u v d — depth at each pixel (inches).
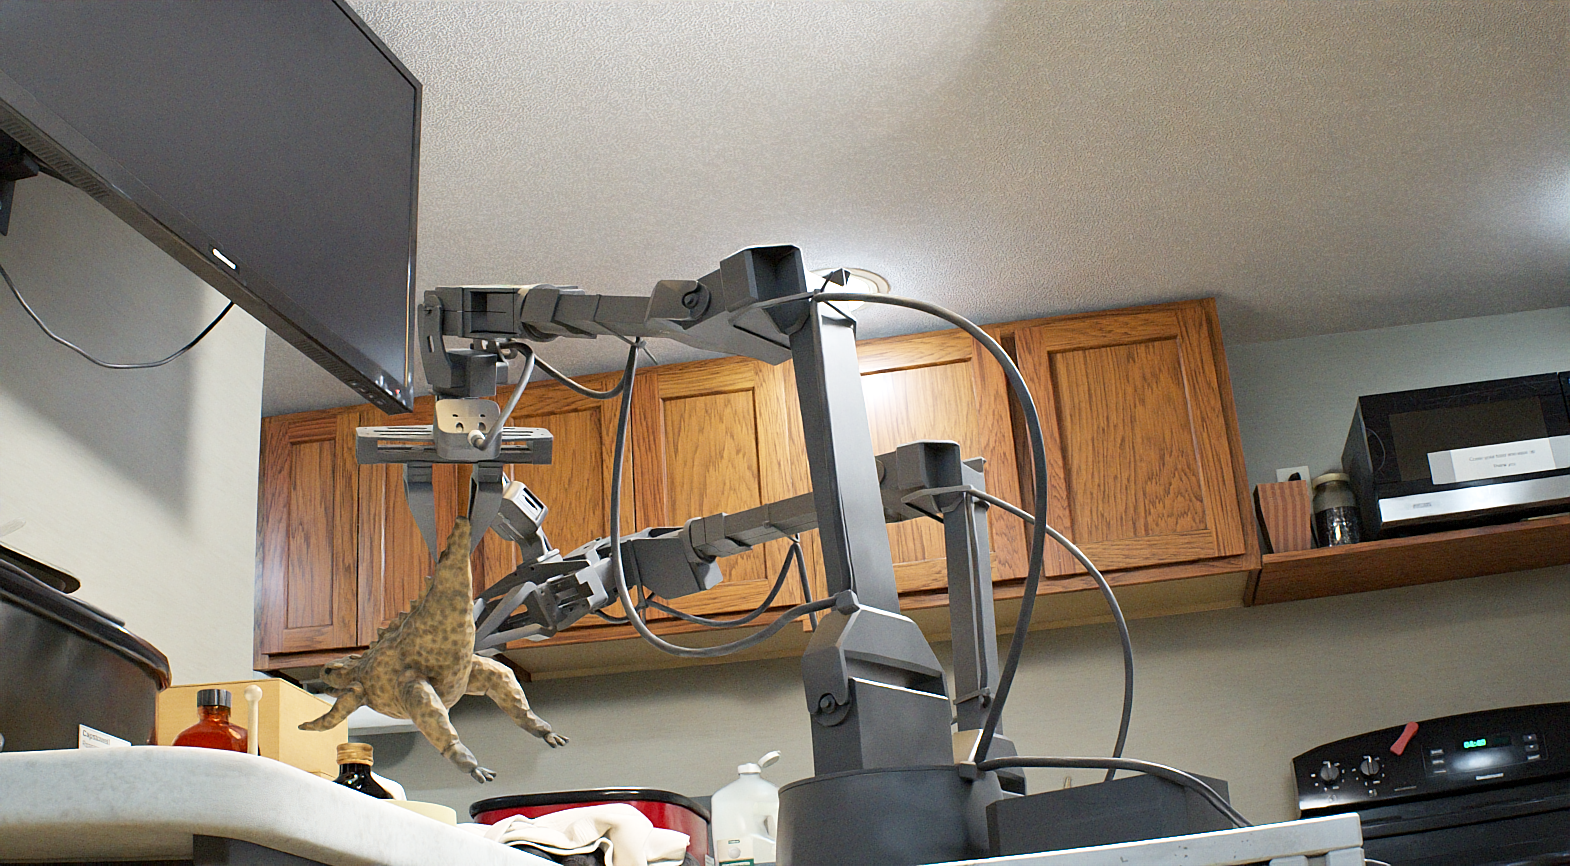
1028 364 142.98
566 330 51.48
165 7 76.62
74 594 86.36
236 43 82.74
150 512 95.74
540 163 118.35
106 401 92.46
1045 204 127.86
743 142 117.48
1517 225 134.00
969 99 113.83
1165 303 143.65
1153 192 126.85
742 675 150.97
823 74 110.18
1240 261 138.19
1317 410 150.33
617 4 101.68
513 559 144.87
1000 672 147.03
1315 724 140.40
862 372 145.21
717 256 132.82
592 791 121.81
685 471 145.30
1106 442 139.70
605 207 124.68
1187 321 141.86
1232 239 134.50
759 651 150.92
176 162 76.03
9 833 33.98
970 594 57.74
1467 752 131.97
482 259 130.86
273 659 146.18
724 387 147.09
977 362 143.24
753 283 44.90
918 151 119.84
